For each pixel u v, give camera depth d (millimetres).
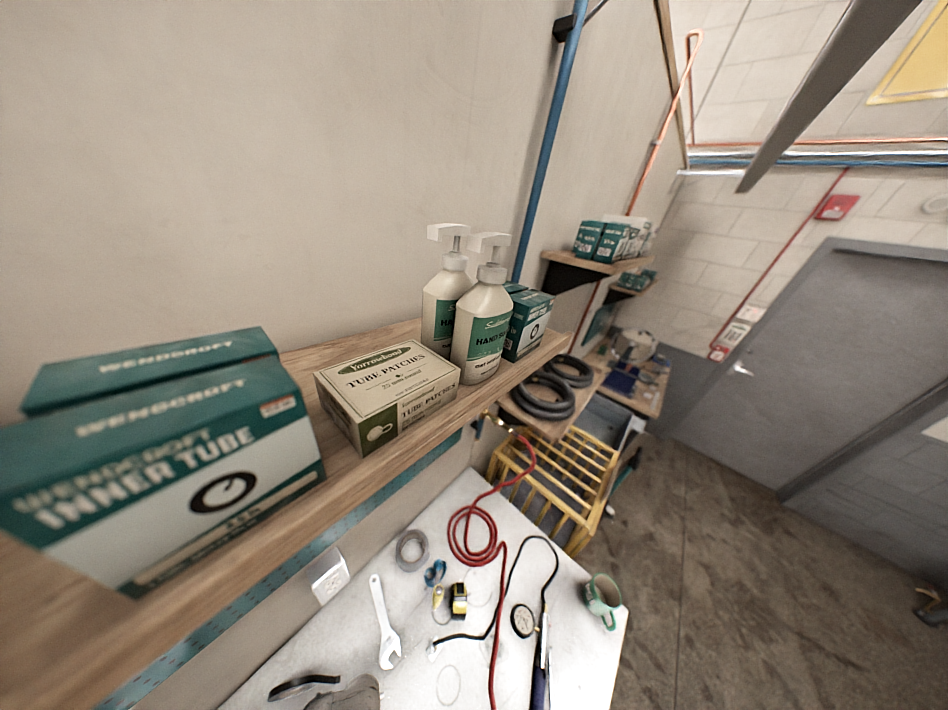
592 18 468
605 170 818
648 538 1817
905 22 1294
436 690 601
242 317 274
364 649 640
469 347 279
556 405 876
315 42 224
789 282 1802
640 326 2523
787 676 1310
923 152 1351
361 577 759
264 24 200
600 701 620
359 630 667
